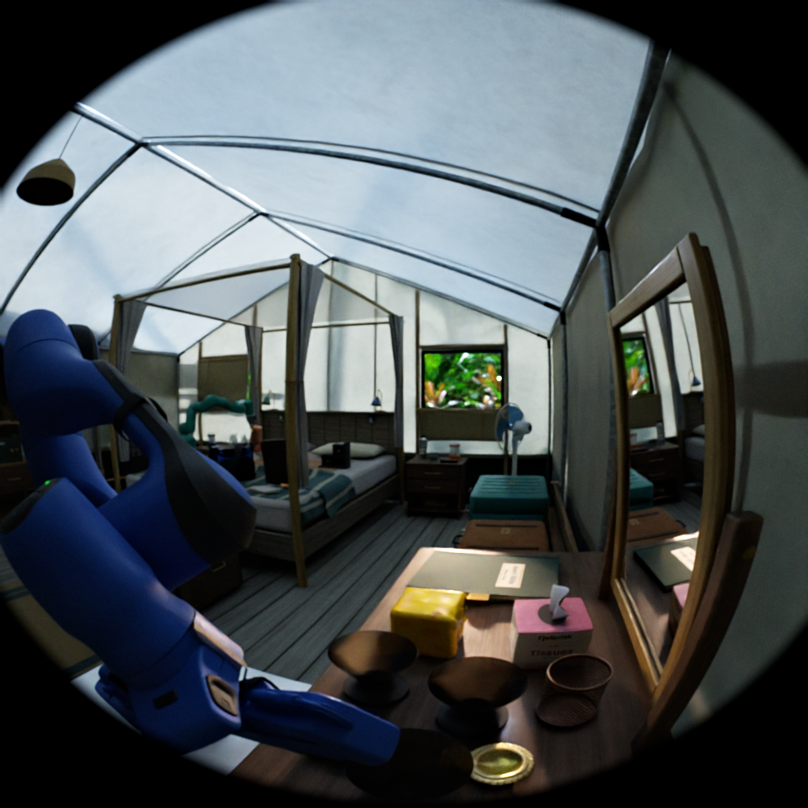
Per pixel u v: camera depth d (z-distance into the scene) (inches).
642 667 14.83
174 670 6.17
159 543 9.29
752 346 15.36
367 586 84.08
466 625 25.48
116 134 56.44
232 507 10.66
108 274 103.53
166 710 5.03
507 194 44.39
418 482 138.83
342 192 72.41
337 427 164.73
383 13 17.66
